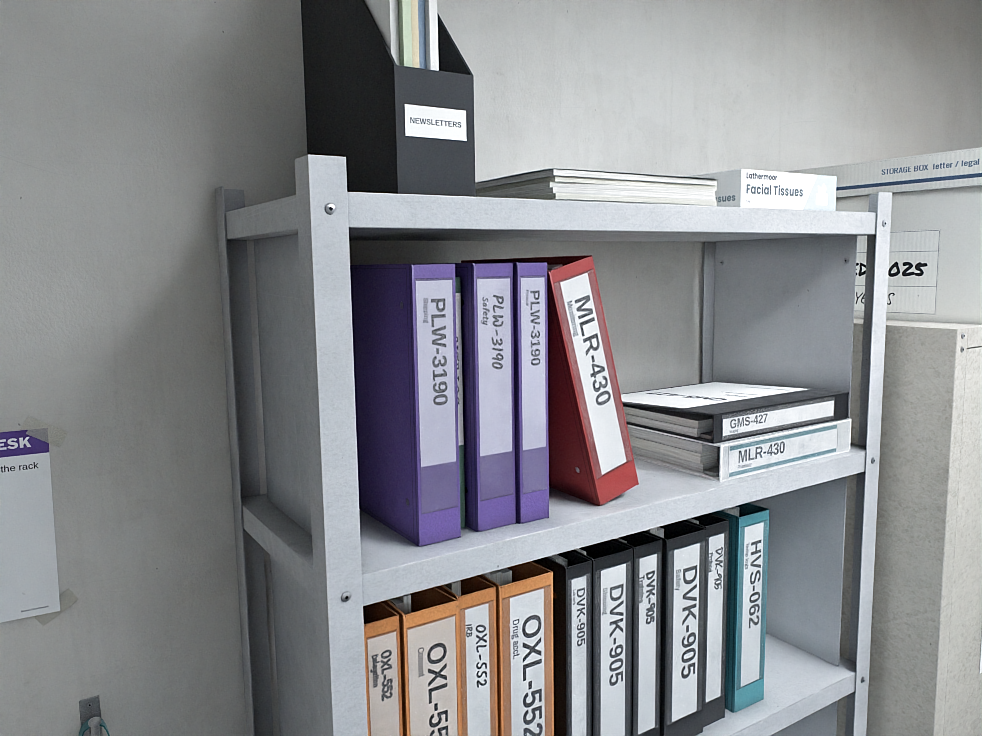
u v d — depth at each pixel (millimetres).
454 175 796
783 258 1276
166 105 916
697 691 1066
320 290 689
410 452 812
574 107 1240
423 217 741
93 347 899
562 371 907
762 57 1468
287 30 984
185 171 934
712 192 1033
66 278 877
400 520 847
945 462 1150
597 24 1249
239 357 981
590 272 894
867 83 1653
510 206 793
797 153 1550
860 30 1623
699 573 1045
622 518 922
